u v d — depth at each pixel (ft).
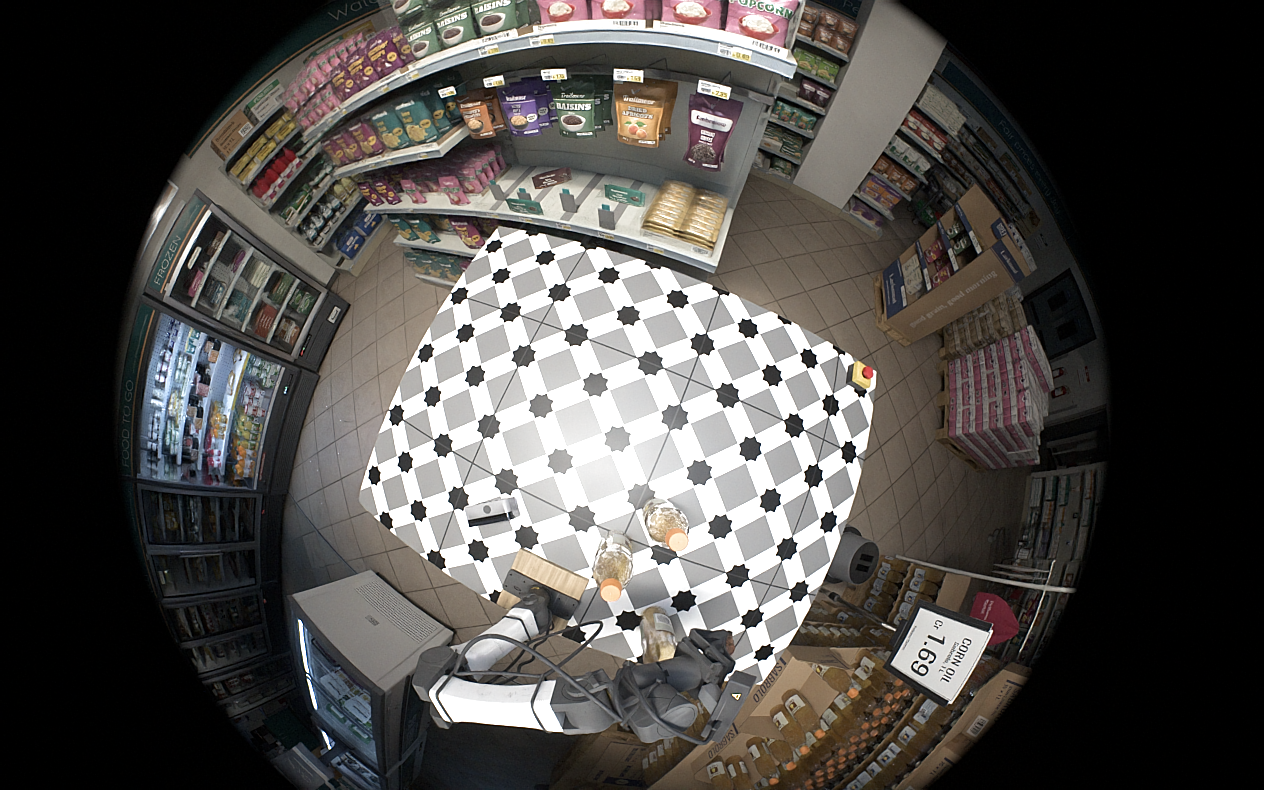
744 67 1.200
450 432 2.450
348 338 6.198
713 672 0.835
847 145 4.061
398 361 5.916
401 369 5.865
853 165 4.524
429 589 4.803
